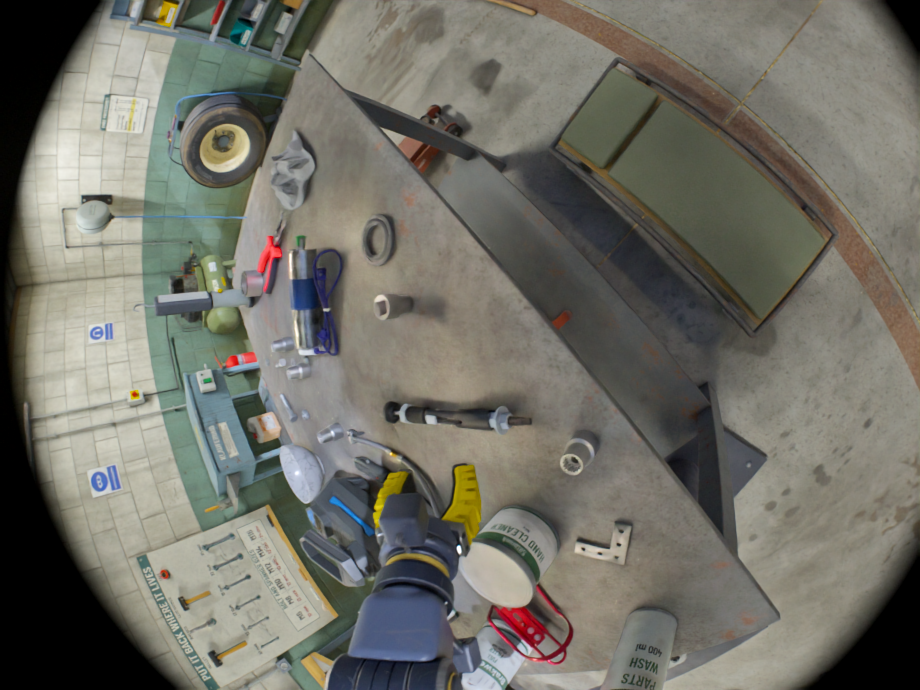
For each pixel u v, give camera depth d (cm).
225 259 311.0
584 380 31.3
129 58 107.8
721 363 91.6
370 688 7.3
